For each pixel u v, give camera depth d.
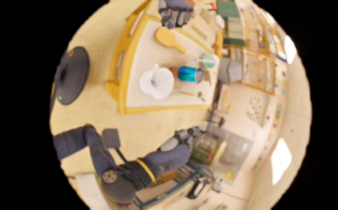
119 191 0.096
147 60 0.386
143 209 0.677
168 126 1.879
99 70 0.753
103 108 0.936
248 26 1.682
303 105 0.433
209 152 2.126
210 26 0.605
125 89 0.361
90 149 0.170
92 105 0.807
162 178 1.594
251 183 1.755
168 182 1.895
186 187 1.282
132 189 0.120
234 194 1.516
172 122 1.927
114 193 0.089
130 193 0.110
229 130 2.735
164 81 0.420
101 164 0.130
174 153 0.201
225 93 2.125
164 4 0.108
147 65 0.396
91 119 0.827
